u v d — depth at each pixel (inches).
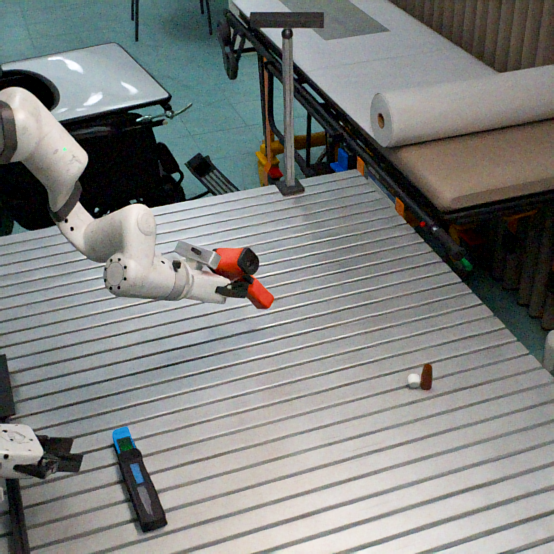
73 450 60.58
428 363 67.53
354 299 74.22
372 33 126.37
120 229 57.00
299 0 139.59
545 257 117.55
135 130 113.66
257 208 87.05
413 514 55.35
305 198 88.47
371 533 54.22
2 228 138.38
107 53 127.02
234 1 141.34
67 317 73.08
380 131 96.33
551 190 93.42
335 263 78.75
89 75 120.88
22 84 126.19
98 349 69.54
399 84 110.96
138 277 56.79
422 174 92.33
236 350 69.52
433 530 54.30
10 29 229.29
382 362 67.45
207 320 72.30
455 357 68.20
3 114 49.64
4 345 70.28
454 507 55.74
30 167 54.42
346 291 75.19
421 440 61.26
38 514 56.05
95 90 116.99
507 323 122.96
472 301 73.61
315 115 113.89
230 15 147.16
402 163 96.04
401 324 71.68
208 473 58.57
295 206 87.42
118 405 64.19
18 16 237.83
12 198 112.47
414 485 57.92
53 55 126.55
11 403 63.09
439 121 94.58
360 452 59.81
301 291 75.39
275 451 60.07
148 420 62.83
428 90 94.81
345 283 76.54
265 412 63.23
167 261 59.69
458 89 95.31
